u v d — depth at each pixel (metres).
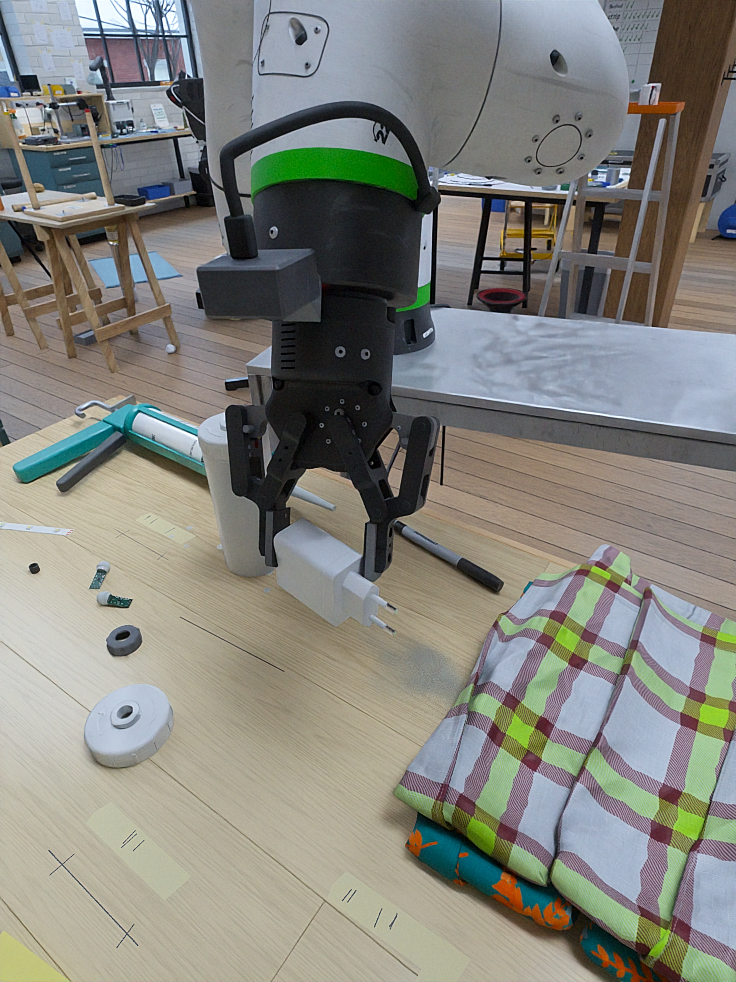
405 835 0.393
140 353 3.466
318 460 0.380
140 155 6.518
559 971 0.333
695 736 0.431
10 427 2.779
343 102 0.270
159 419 0.758
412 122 0.329
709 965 0.301
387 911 0.358
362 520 0.664
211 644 0.527
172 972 0.338
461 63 0.332
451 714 0.434
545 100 0.355
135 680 0.499
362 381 0.354
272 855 0.385
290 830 0.397
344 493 0.707
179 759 0.440
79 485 0.737
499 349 0.965
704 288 4.113
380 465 0.390
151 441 0.753
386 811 0.405
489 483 2.302
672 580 1.851
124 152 6.367
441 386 0.861
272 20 0.319
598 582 0.531
